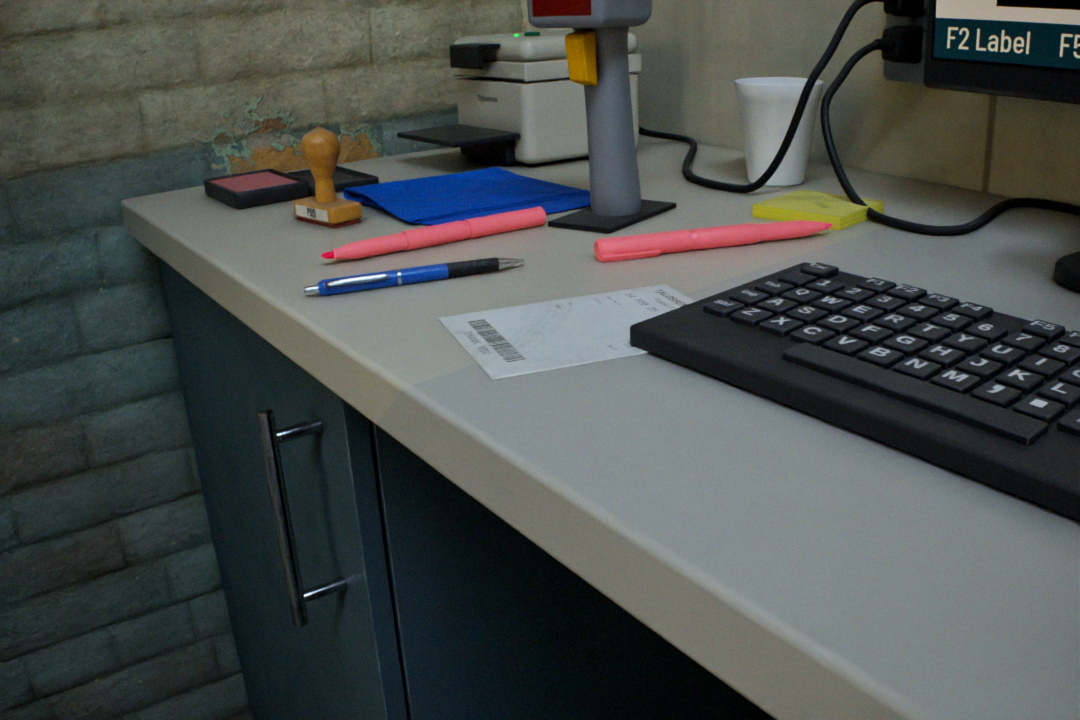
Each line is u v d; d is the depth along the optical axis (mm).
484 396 435
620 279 599
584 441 388
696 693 928
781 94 814
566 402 425
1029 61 605
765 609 279
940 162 862
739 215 753
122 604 1137
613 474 361
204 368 934
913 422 362
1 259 950
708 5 1051
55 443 1037
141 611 1154
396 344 505
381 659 698
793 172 853
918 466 355
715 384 437
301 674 918
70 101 948
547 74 958
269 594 942
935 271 594
